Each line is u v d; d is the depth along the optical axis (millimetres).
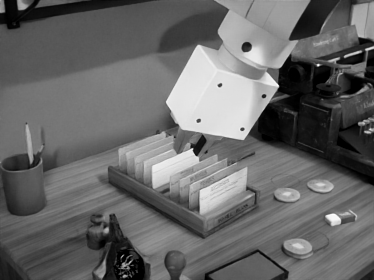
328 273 839
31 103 1114
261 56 599
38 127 1144
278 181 1107
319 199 1042
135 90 1286
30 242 916
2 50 1036
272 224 964
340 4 1730
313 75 1214
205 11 1352
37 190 984
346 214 970
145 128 1347
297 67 1185
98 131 1253
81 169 1158
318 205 1022
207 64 621
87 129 1230
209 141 707
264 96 659
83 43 1150
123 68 1241
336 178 1118
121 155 1069
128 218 983
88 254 885
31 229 952
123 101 1273
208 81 615
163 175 1023
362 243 911
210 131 666
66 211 1005
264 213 997
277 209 1009
